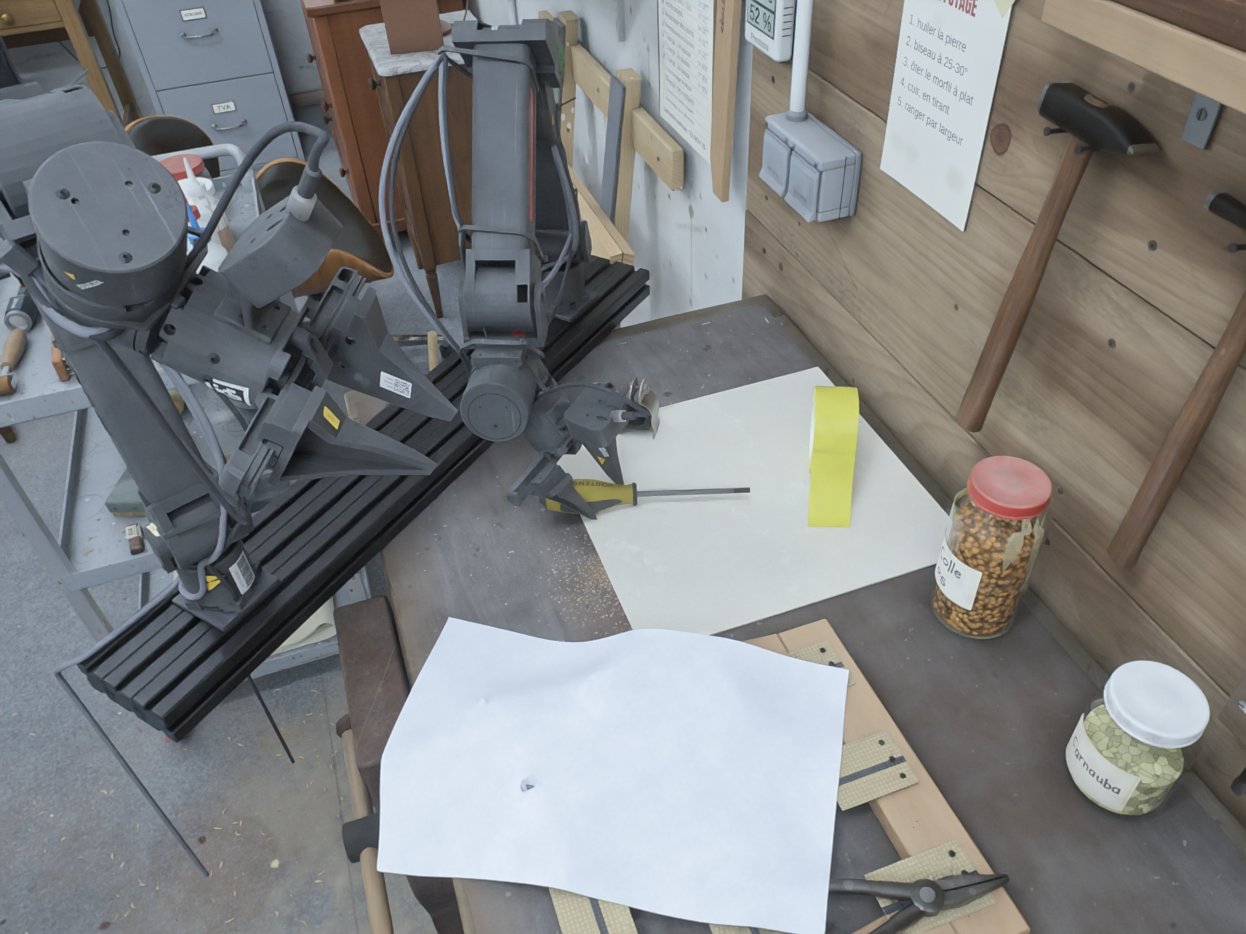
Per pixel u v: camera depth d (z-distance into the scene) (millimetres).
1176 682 711
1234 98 466
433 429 1080
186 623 886
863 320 1120
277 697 1932
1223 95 471
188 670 851
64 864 1690
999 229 848
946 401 999
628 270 1318
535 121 893
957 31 830
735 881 698
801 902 675
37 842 1723
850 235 1098
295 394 487
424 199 2688
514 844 730
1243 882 708
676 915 685
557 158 1006
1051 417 847
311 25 2991
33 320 1516
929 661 865
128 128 2164
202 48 3474
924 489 1026
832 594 924
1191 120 631
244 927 1594
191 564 849
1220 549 706
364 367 555
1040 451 874
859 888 684
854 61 998
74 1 3408
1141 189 690
